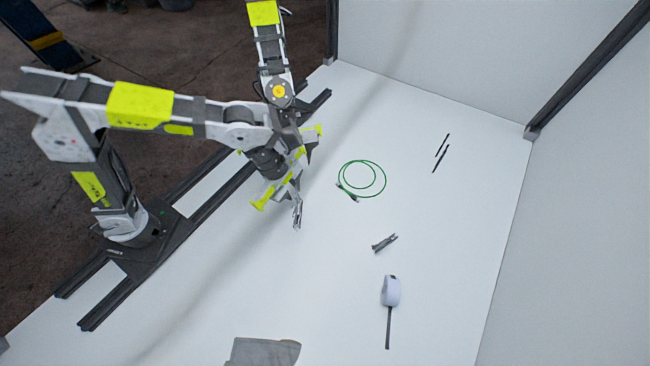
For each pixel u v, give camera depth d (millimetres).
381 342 558
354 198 754
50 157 372
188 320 587
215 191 789
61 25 3095
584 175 513
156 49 2747
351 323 580
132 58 2650
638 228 340
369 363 537
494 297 599
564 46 722
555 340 373
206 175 824
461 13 803
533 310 450
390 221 724
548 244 508
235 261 664
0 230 1552
